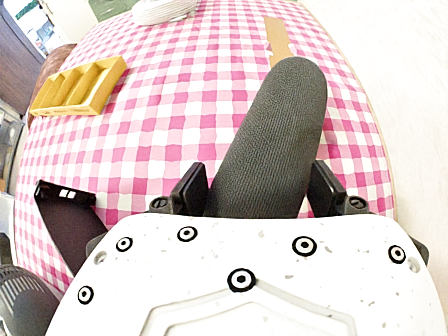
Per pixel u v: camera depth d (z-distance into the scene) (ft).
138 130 0.623
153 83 0.694
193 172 0.323
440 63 0.194
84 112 0.621
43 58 4.302
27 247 0.399
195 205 0.311
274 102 0.396
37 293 0.180
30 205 0.477
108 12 2.803
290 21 0.931
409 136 0.494
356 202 0.202
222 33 0.830
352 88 0.709
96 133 0.620
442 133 0.285
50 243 0.444
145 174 0.570
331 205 0.233
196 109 0.651
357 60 0.775
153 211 0.229
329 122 0.649
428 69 0.277
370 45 0.607
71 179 0.552
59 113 0.631
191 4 0.849
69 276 0.409
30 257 0.382
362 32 0.624
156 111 0.649
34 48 3.189
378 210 0.533
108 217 0.515
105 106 0.665
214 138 0.614
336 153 0.606
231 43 0.794
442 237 0.237
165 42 0.809
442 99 0.250
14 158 3.364
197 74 0.712
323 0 0.852
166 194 0.551
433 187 0.344
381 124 0.694
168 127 0.626
